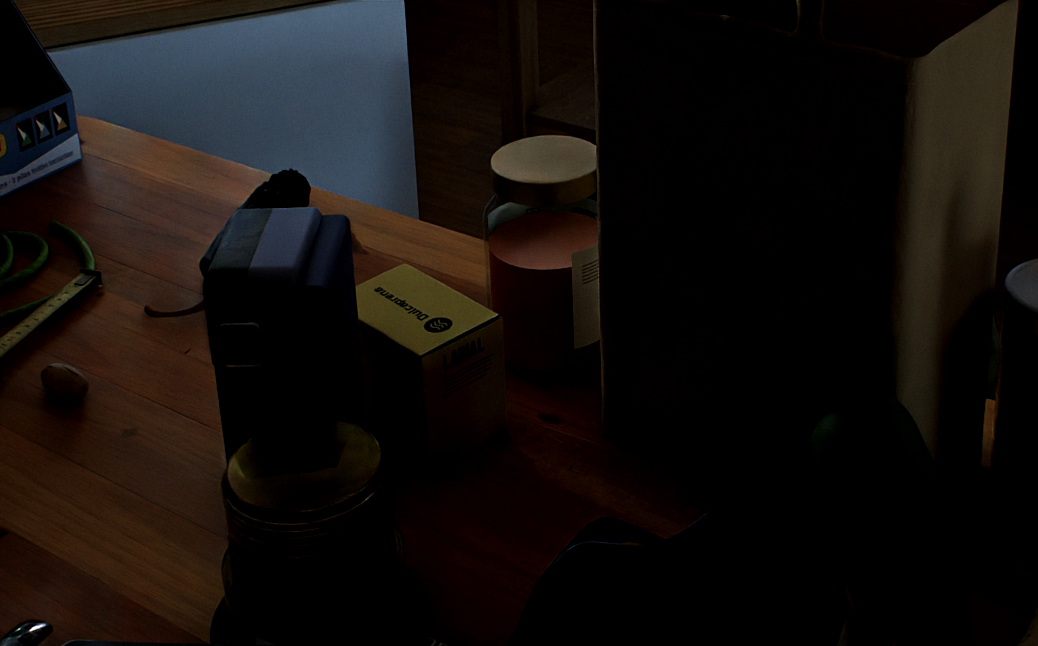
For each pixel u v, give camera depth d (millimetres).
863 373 850
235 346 869
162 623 871
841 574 795
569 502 946
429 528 932
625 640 789
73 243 1281
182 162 1416
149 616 876
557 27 4658
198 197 1350
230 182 1373
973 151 845
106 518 958
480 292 1177
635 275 941
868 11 912
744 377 908
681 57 866
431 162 3869
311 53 2279
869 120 798
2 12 1430
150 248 1271
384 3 2290
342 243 909
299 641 805
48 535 946
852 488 797
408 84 2347
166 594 892
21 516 964
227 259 873
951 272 859
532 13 3468
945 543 785
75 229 1308
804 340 871
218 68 2240
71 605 888
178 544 931
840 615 775
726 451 937
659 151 898
